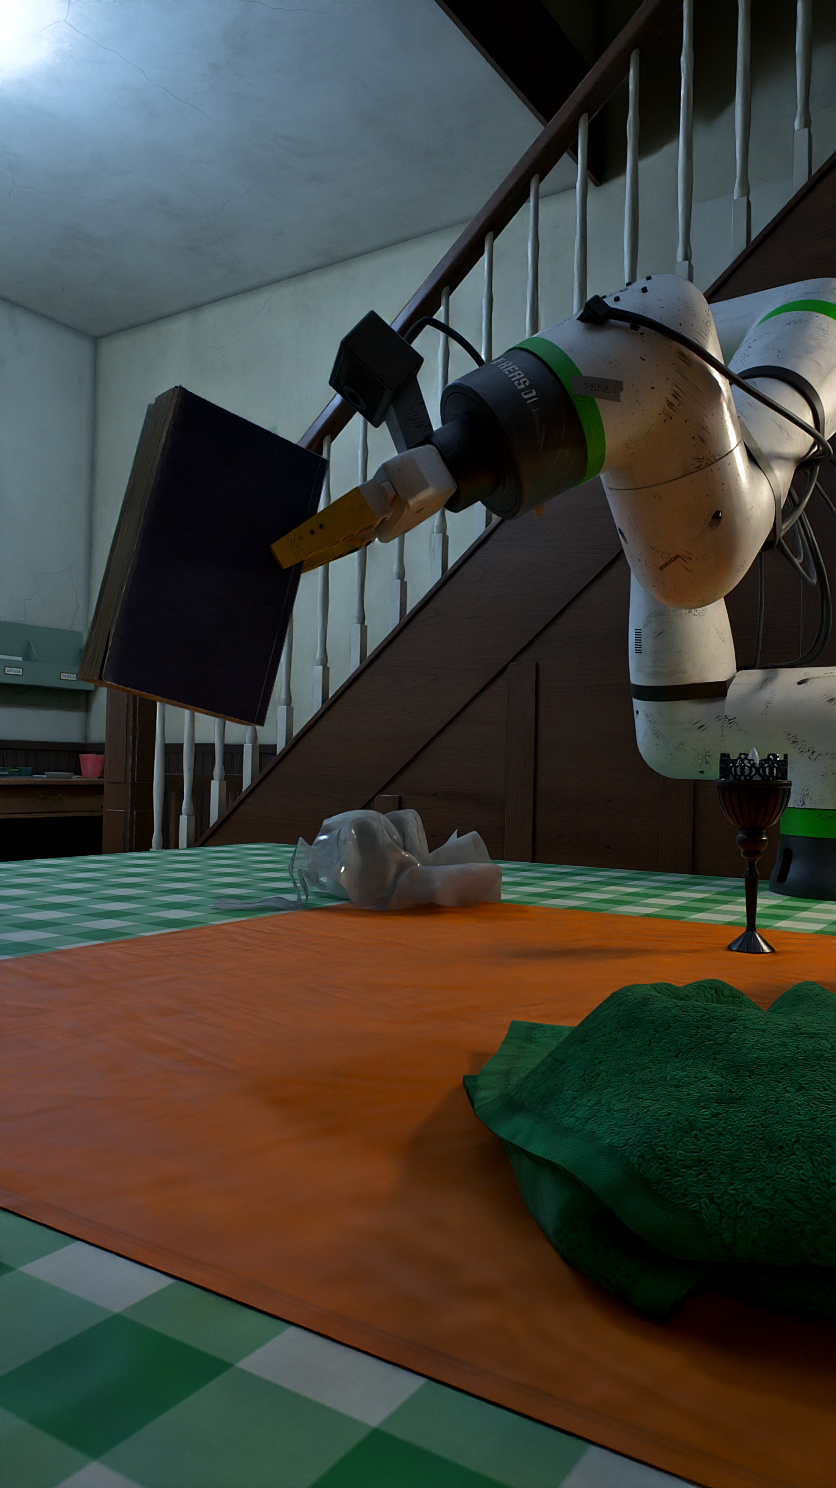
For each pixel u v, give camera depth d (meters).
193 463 0.615
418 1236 0.290
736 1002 0.390
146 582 0.603
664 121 3.172
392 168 3.245
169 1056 0.461
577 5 3.174
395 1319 0.246
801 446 0.877
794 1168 0.243
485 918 0.905
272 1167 0.337
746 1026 0.297
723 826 2.059
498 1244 0.286
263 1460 0.196
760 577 1.211
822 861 1.100
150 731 3.070
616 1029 0.319
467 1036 0.506
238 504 0.635
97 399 4.597
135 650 0.602
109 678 0.591
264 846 1.651
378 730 2.524
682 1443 0.203
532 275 2.337
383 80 2.830
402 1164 0.342
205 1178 0.327
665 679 1.199
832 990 0.632
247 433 0.634
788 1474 0.194
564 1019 0.545
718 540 0.745
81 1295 0.255
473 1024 0.530
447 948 0.751
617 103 3.259
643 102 3.211
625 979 0.653
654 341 0.680
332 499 3.845
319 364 3.898
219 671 0.635
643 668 1.217
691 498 0.729
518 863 1.446
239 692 0.644
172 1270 0.267
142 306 4.267
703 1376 0.225
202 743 4.159
